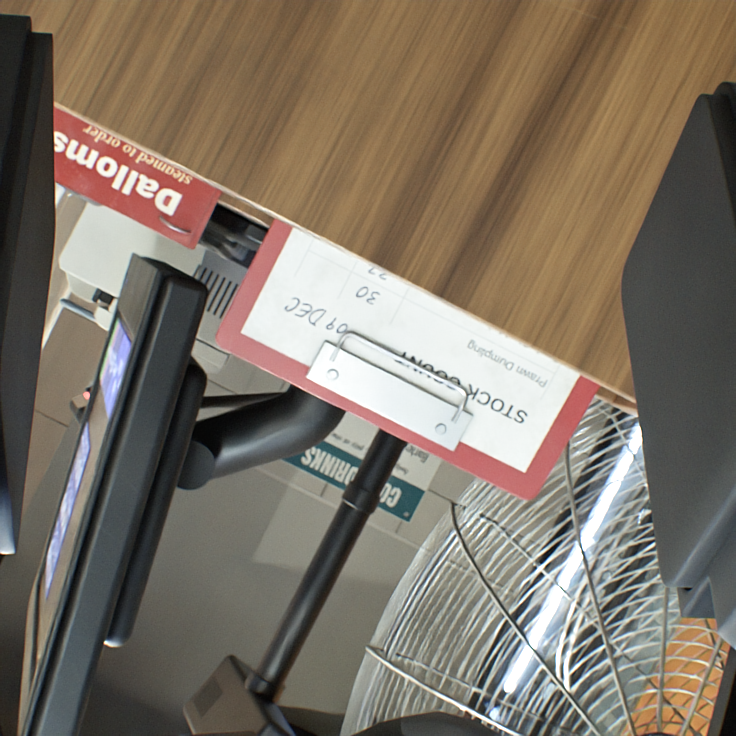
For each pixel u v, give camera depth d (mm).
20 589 3678
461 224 854
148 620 3708
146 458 997
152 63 836
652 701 2125
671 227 145
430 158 851
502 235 856
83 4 831
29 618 1295
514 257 857
